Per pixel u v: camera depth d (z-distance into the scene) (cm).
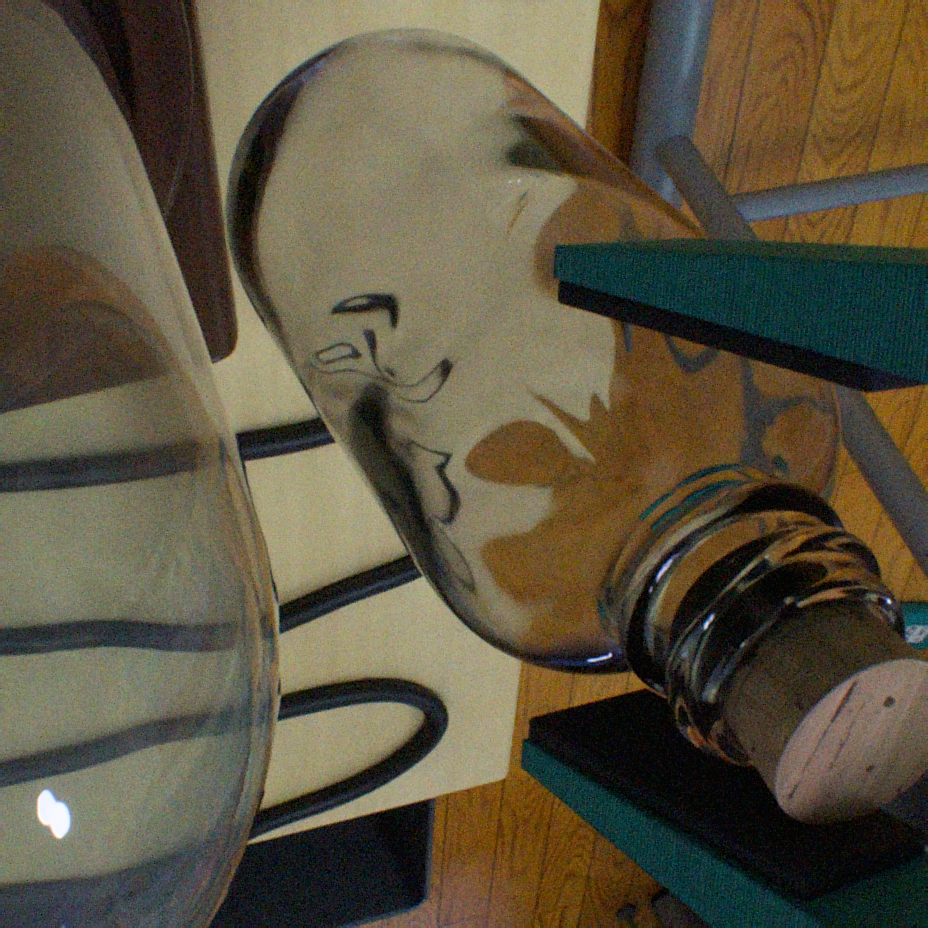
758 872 12.5
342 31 32.2
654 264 12.5
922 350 10.6
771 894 12.3
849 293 11.0
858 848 12.5
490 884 245.7
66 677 43.3
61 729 44.8
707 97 152.3
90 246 29.5
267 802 50.4
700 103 152.5
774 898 12.2
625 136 152.6
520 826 236.1
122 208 28.8
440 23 32.8
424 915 246.2
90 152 28.7
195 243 30.9
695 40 137.4
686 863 13.0
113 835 49.1
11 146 28.1
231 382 37.8
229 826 50.7
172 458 38.3
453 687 49.1
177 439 38.6
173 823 49.6
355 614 45.2
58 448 37.6
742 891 12.5
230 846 50.4
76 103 27.9
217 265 31.5
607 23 142.9
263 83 32.5
